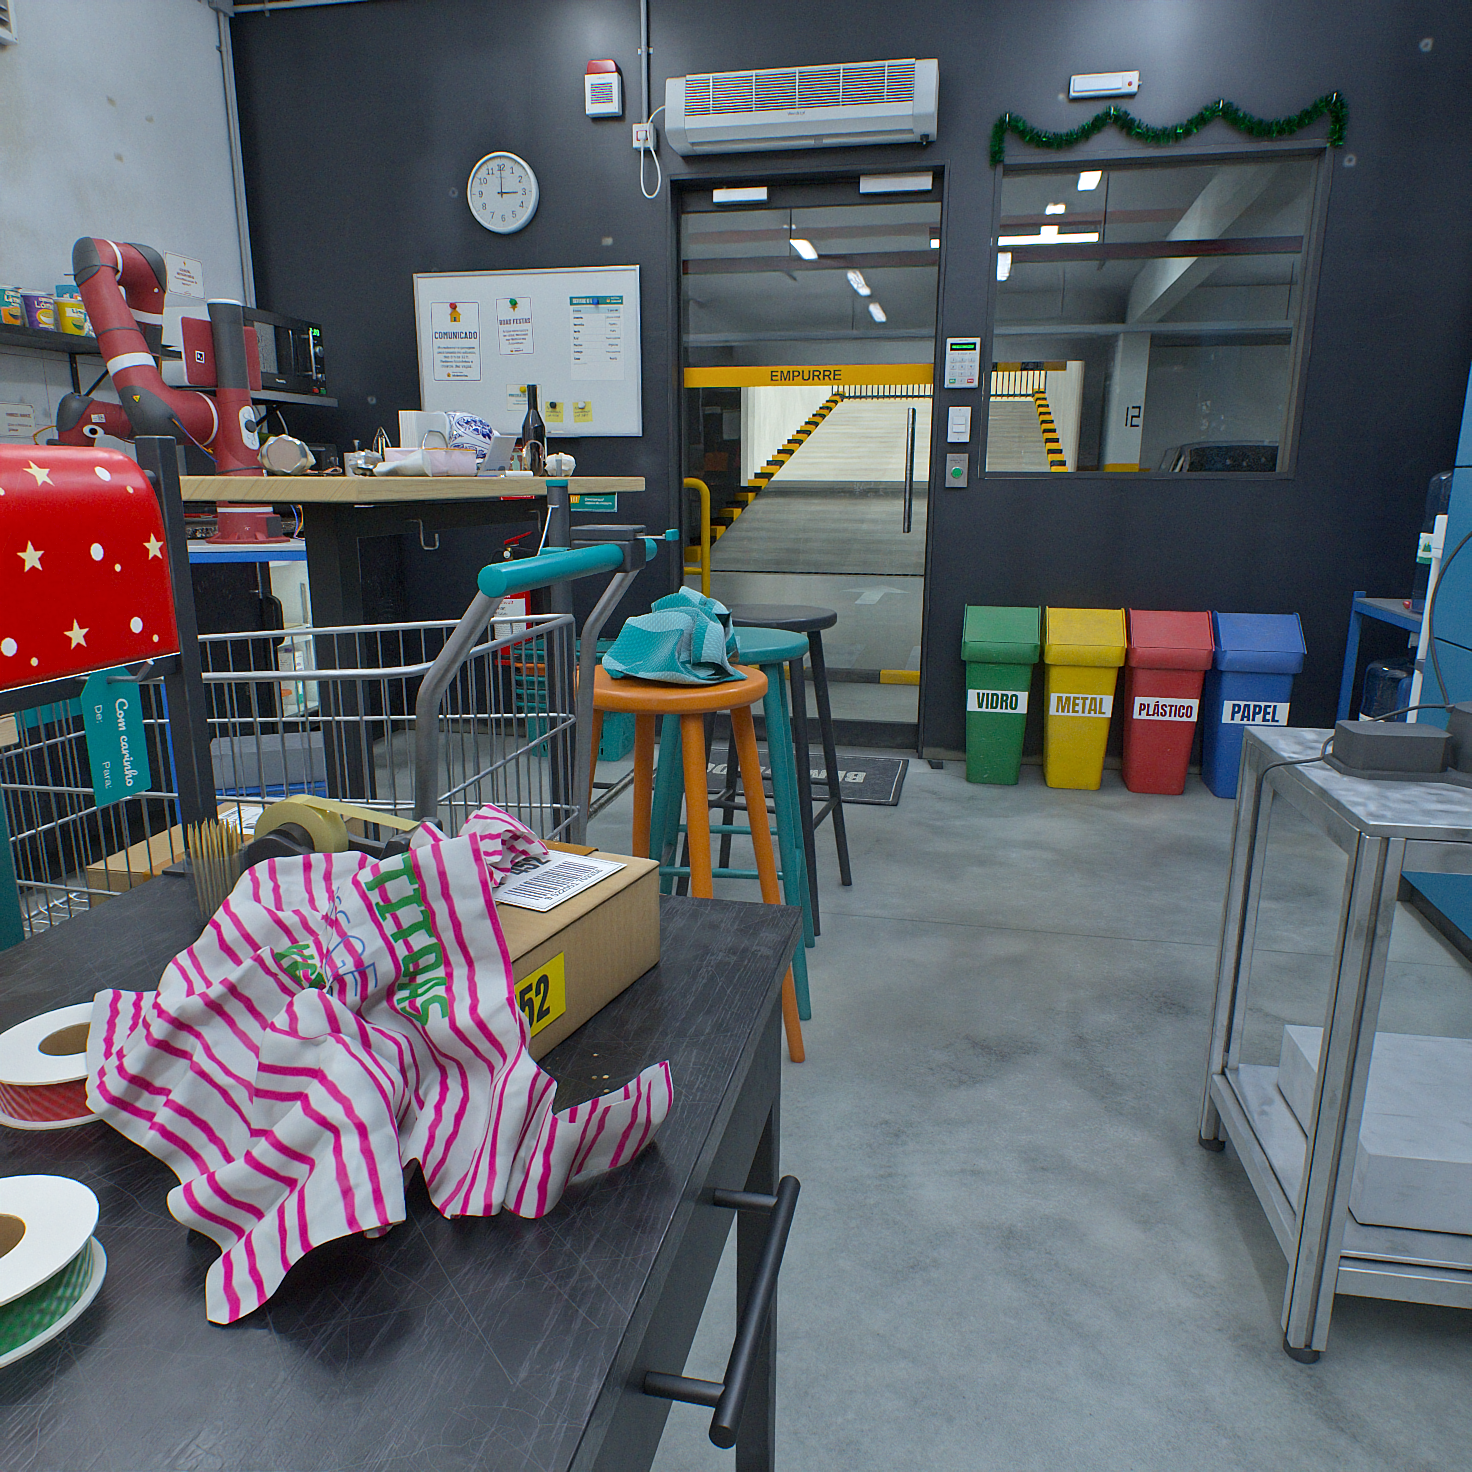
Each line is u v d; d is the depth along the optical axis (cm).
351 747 184.2
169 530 79.8
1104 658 365.1
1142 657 362.5
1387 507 367.4
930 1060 203.5
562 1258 43.7
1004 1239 155.8
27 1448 35.1
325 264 426.2
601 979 63.3
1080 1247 154.3
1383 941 120.6
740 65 378.3
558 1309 41.0
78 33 345.8
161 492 79.0
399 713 465.0
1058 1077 198.0
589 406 415.6
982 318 380.5
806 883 246.7
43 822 279.5
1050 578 395.8
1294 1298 133.4
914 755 426.2
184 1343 39.3
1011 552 396.5
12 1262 39.8
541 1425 36.0
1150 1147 177.4
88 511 69.2
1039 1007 224.1
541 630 126.1
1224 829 338.2
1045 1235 156.7
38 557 65.5
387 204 415.6
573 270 404.7
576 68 389.9
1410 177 344.6
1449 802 125.3
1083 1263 151.1
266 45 411.4
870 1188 166.9
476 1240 44.7
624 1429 44.1
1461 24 332.9
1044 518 391.4
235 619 347.9
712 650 168.0
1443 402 356.9
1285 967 242.9
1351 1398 129.2
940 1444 122.8
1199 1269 150.1
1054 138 363.1
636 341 406.3
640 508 422.0
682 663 170.5
